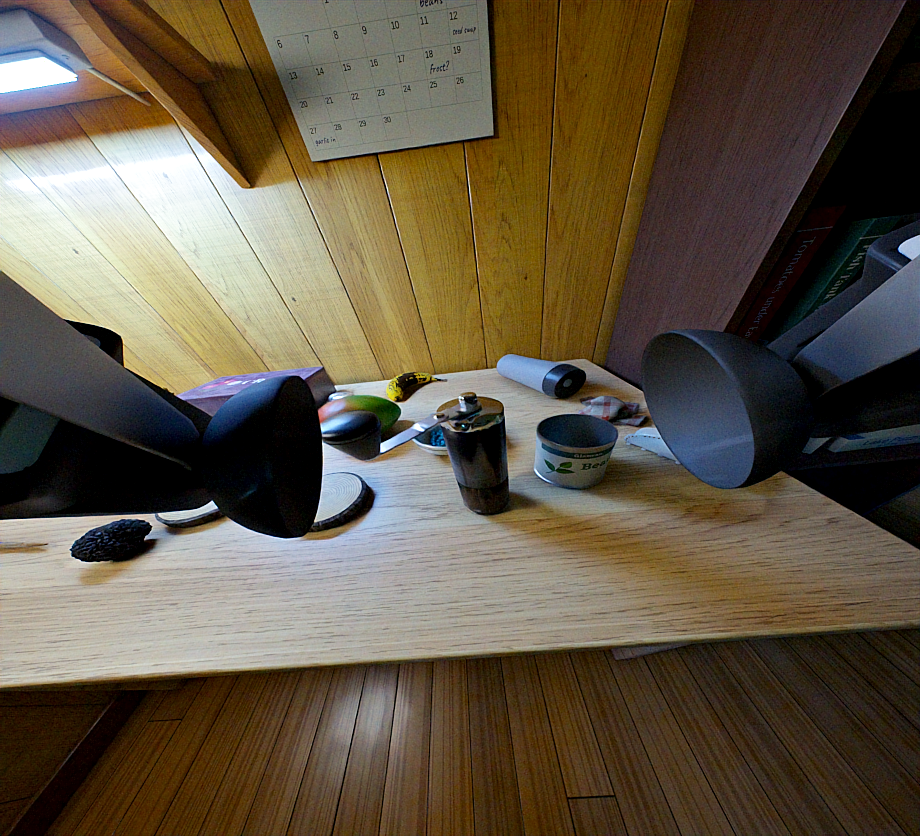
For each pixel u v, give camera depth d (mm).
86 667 179
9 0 241
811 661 584
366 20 326
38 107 361
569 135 405
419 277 531
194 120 341
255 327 587
